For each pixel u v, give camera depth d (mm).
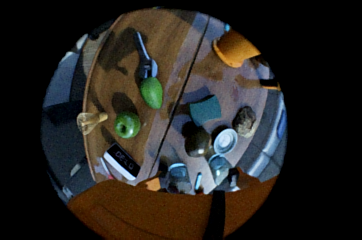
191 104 217
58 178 289
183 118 259
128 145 313
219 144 268
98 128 306
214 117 222
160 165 311
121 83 239
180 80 222
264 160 568
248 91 198
